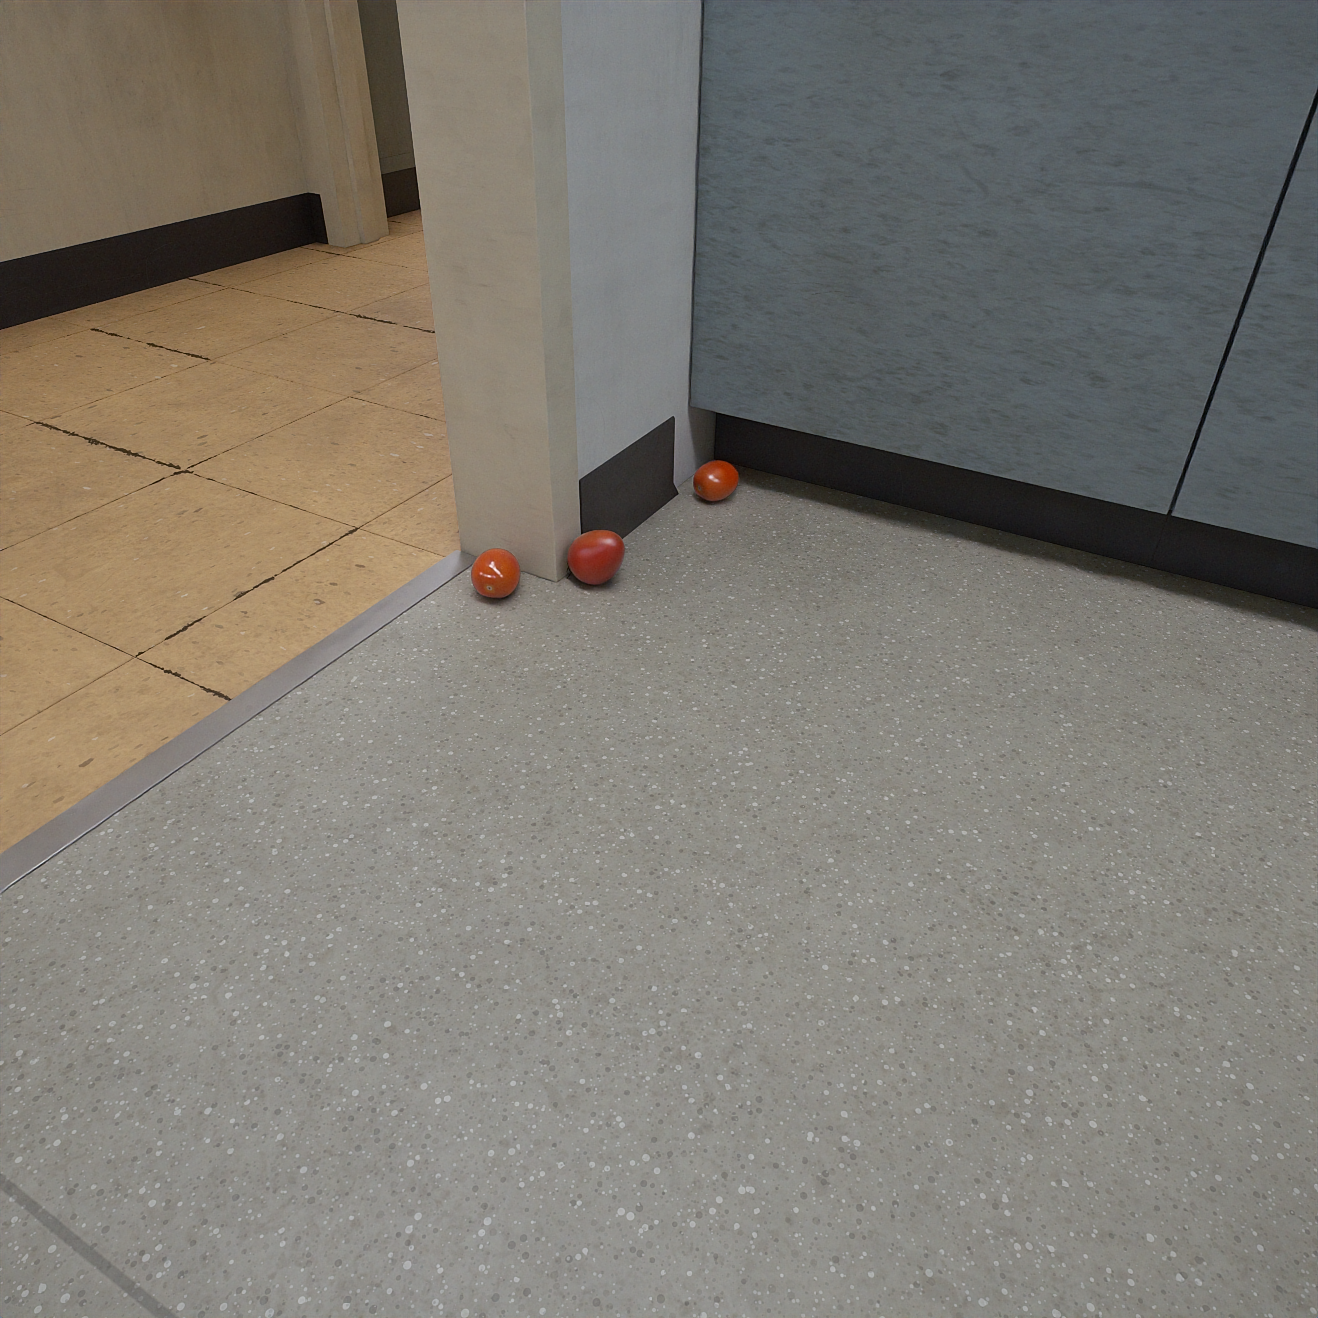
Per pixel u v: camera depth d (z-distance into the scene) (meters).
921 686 0.943
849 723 0.896
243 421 1.426
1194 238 0.884
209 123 1.963
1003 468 1.076
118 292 1.898
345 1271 0.521
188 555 1.117
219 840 0.767
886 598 1.069
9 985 0.658
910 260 1.013
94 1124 0.583
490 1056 0.623
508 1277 0.520
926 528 1.200
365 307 1.873
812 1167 0.570
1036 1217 0.550
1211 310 0.905
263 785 0.817
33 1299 0.508
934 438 1.097
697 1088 0.608
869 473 1.244
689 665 0.964
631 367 1.084
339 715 0.892
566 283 0.931
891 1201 0.555
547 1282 0.519
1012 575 1.113
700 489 1.226
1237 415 0.939
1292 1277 0.527
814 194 1.026
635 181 0.982
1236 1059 0.631
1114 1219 0.550
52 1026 0.634
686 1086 0.609
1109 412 0.993
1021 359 1.009
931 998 0.663
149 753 0.847
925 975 0.678
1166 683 0.954
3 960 0.674
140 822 0.781
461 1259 0.527
